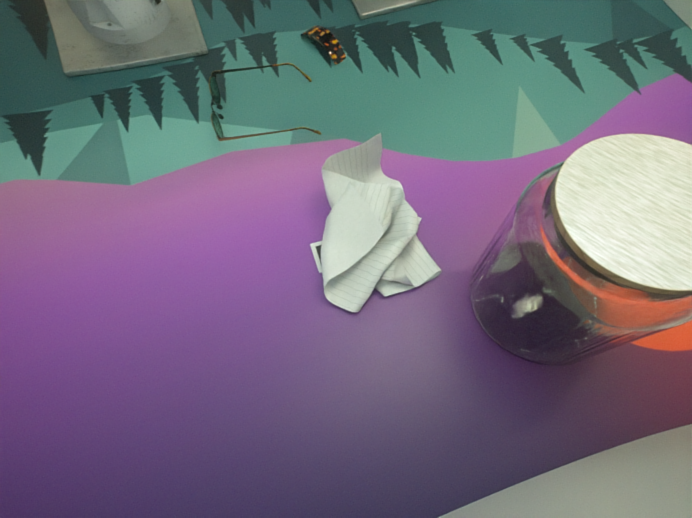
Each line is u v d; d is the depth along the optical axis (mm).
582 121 651
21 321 515
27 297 526
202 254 552
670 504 271
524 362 500
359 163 561
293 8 747
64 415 473
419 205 588
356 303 507
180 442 461
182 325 513
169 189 592
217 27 724
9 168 600
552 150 629
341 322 516
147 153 617
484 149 629
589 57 704
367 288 504
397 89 676
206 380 487
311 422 469
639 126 647
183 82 673
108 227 567
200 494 442
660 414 481
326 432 466
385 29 730
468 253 558
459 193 597
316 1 755
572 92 675
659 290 310
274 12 742
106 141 623
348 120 649
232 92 667
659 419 479
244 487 444
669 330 519
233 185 597
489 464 456
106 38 682
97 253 551
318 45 713
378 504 439
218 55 698
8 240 557
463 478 450
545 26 734
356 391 483
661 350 509
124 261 547
